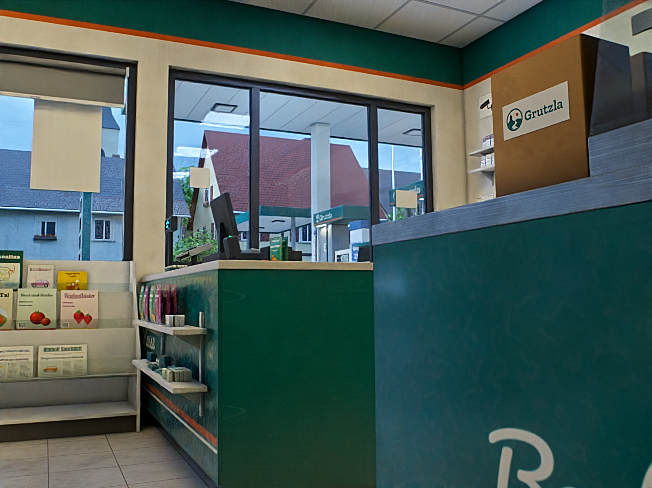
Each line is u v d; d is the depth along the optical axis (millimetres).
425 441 962
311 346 2275
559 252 721
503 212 814
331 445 2275
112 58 3919
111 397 3701
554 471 715
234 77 4309
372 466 2342
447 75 5061
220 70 4205
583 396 681
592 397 669
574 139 740
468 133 5042
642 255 618
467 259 881
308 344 2270
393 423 1052
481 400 842
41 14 3724
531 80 809
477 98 4945
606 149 675
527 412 761
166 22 4067
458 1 4318
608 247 657
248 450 2137
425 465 960
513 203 797
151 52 4007
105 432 3322
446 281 926
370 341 2384
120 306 3620
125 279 3798
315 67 4529
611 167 668
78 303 3503
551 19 4212
